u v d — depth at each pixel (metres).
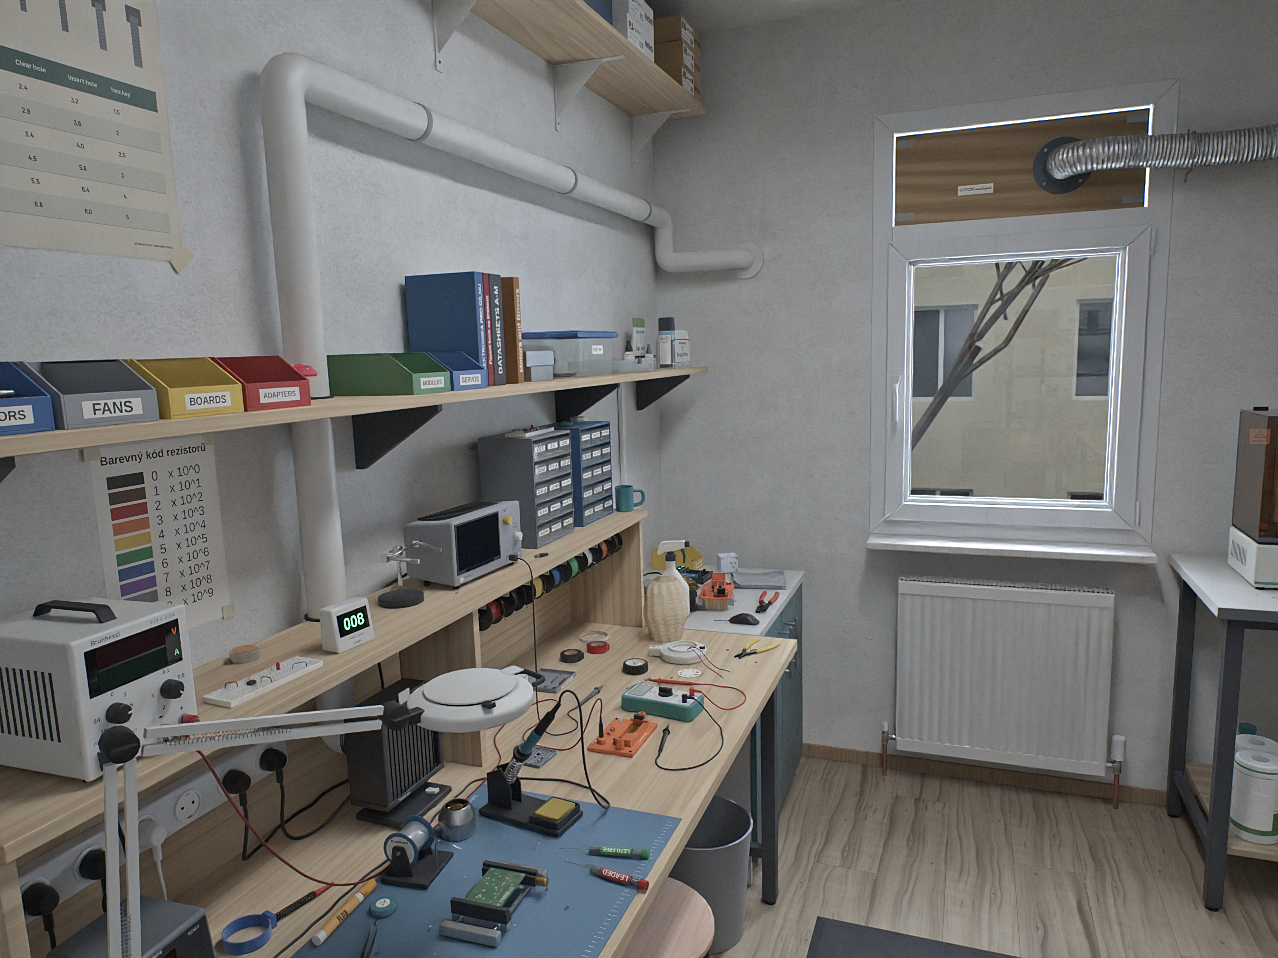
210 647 1.392
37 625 0.991
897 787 3.111
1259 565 2.365
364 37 1.701
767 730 2.392
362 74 1.698
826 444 3.157
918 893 2.510
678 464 3.375
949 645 2.999
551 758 1.733
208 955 1.120
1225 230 2.627
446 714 1.096
